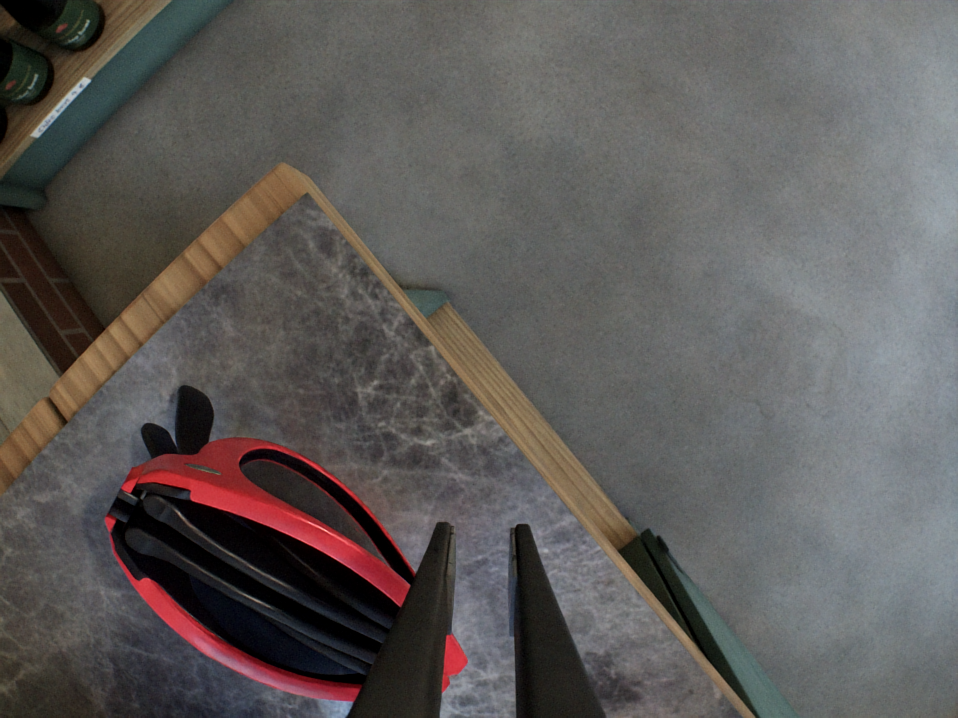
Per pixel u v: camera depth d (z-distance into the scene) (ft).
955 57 3.429
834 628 3.846
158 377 0.798
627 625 0.811
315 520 0.568
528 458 0.808
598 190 3.618
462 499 0.800
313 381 0.791
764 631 3.862
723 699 0.819
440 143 3.620
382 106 3.608
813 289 3.629
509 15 3.527
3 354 2.807
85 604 0.838
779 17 3.463
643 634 0.811
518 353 3.730
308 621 0.595
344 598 0.603
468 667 0.824
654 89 3.544
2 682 0.863
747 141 3.554
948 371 3.646
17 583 0.841
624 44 3.522
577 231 3.647
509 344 3.727
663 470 3.773
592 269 3.666
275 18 3.569
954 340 3.624
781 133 3.540
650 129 3.570
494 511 0.800
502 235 3.664
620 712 0.825
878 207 3.561
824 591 3.821
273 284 0.780
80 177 3.707
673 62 3.522
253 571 0.569
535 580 0.462
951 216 3.543
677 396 3.724
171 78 3.625
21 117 3.042
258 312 0.784
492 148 3.614
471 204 3.651
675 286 3.659
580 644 0.816
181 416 0.722
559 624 0.419
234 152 3.663
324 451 0.800
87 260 3.761
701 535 3.807
